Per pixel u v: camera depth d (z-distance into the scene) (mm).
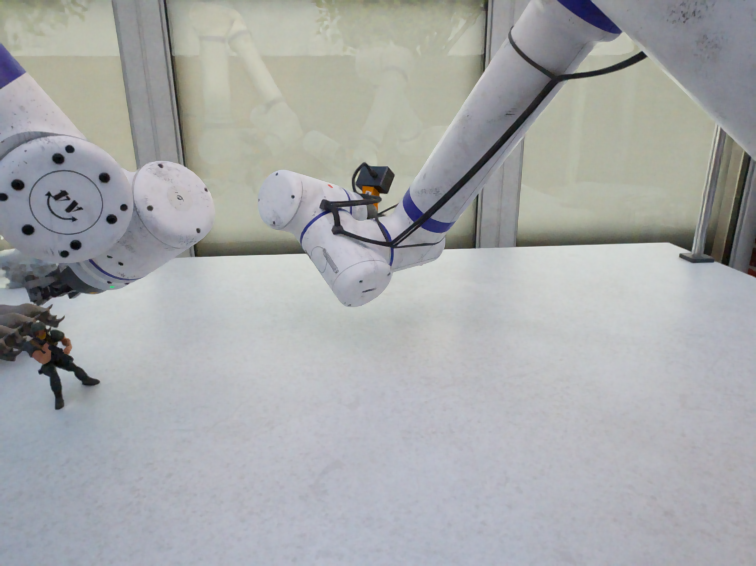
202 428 680
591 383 781
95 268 629
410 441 649
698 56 376
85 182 403
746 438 649
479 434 662
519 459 615
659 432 663
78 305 1111
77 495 564
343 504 548
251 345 916
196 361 860
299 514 535
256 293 1173
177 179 586
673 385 773
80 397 756
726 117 384
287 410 718
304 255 1470
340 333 961
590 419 691
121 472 599
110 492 568
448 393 757
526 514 532
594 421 687
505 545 495
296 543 499
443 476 588
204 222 595
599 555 483
